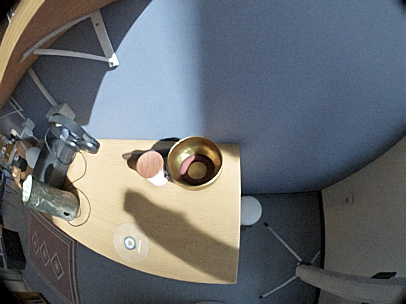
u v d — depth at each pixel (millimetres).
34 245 560
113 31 149
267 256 868
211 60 219
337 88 212
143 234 313
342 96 224
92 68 208
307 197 1092
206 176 375
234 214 345
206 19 151
